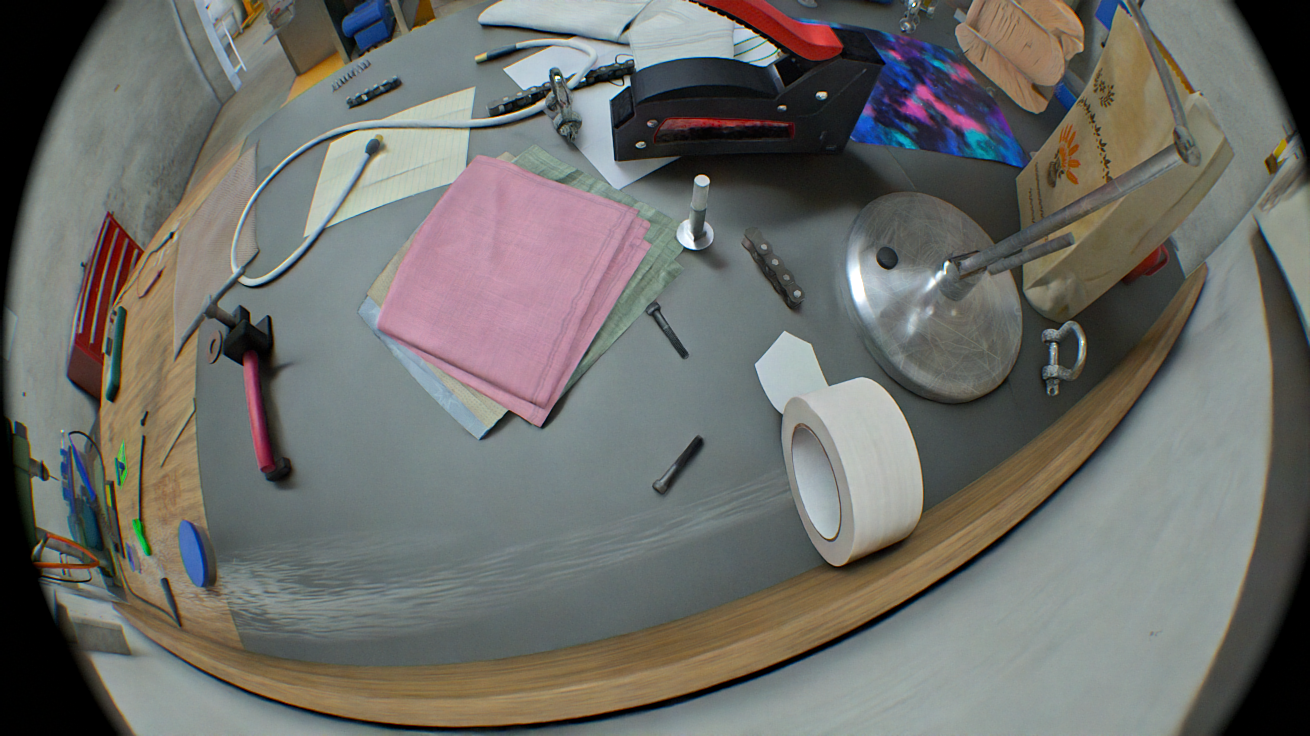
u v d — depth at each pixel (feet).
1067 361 1.049
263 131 1.300
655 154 1.145
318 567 0.836
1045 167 0.984
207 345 0.991
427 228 0.999
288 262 1.052
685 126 1.106
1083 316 1.100
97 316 1.428
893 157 1.223
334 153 1.202
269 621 0.754
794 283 1.033
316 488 0.898
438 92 1.273
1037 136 1.356
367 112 1.263
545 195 1.073
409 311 0.980
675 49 1.200
